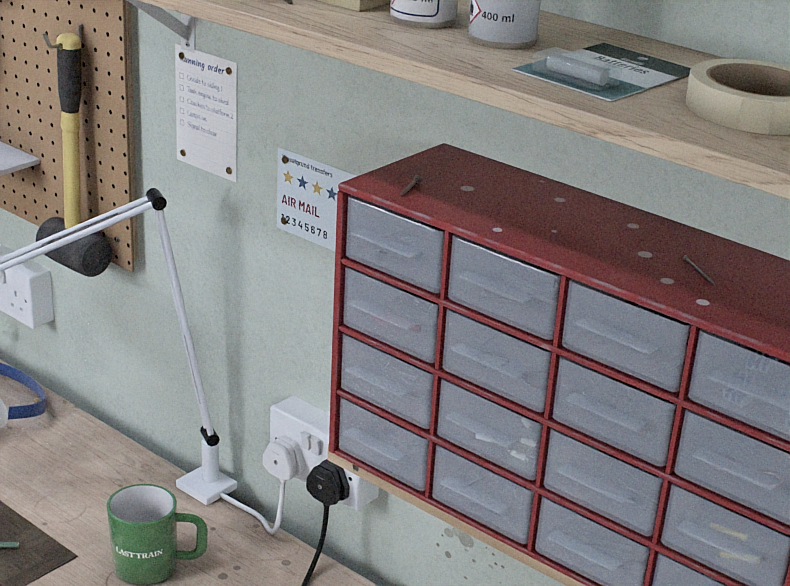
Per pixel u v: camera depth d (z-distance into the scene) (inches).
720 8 42.67
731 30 42.67
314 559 62.10
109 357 73.19
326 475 59.89
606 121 36.82
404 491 51.67
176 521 60.49
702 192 45.40
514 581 57.79
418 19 43.97
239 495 69.29
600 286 41.78
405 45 42.20
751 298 41.21
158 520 59.10
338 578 61.87
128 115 63.96
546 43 43.30
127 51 63.05
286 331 62.40
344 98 55.08
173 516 59.92
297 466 62.09
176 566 61.61
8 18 67.83
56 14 64.96
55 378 77.83
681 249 44.28
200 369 67.89
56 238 58.36
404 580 62.70
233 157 60.79
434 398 48.43
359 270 48.74
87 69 64.70
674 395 41.41
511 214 46.19
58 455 69.65
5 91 70.15
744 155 34.74
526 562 48.52
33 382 74.86
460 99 51.07
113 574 61.17
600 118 36.93
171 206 65.09
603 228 45.51
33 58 67.46
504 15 41.87
